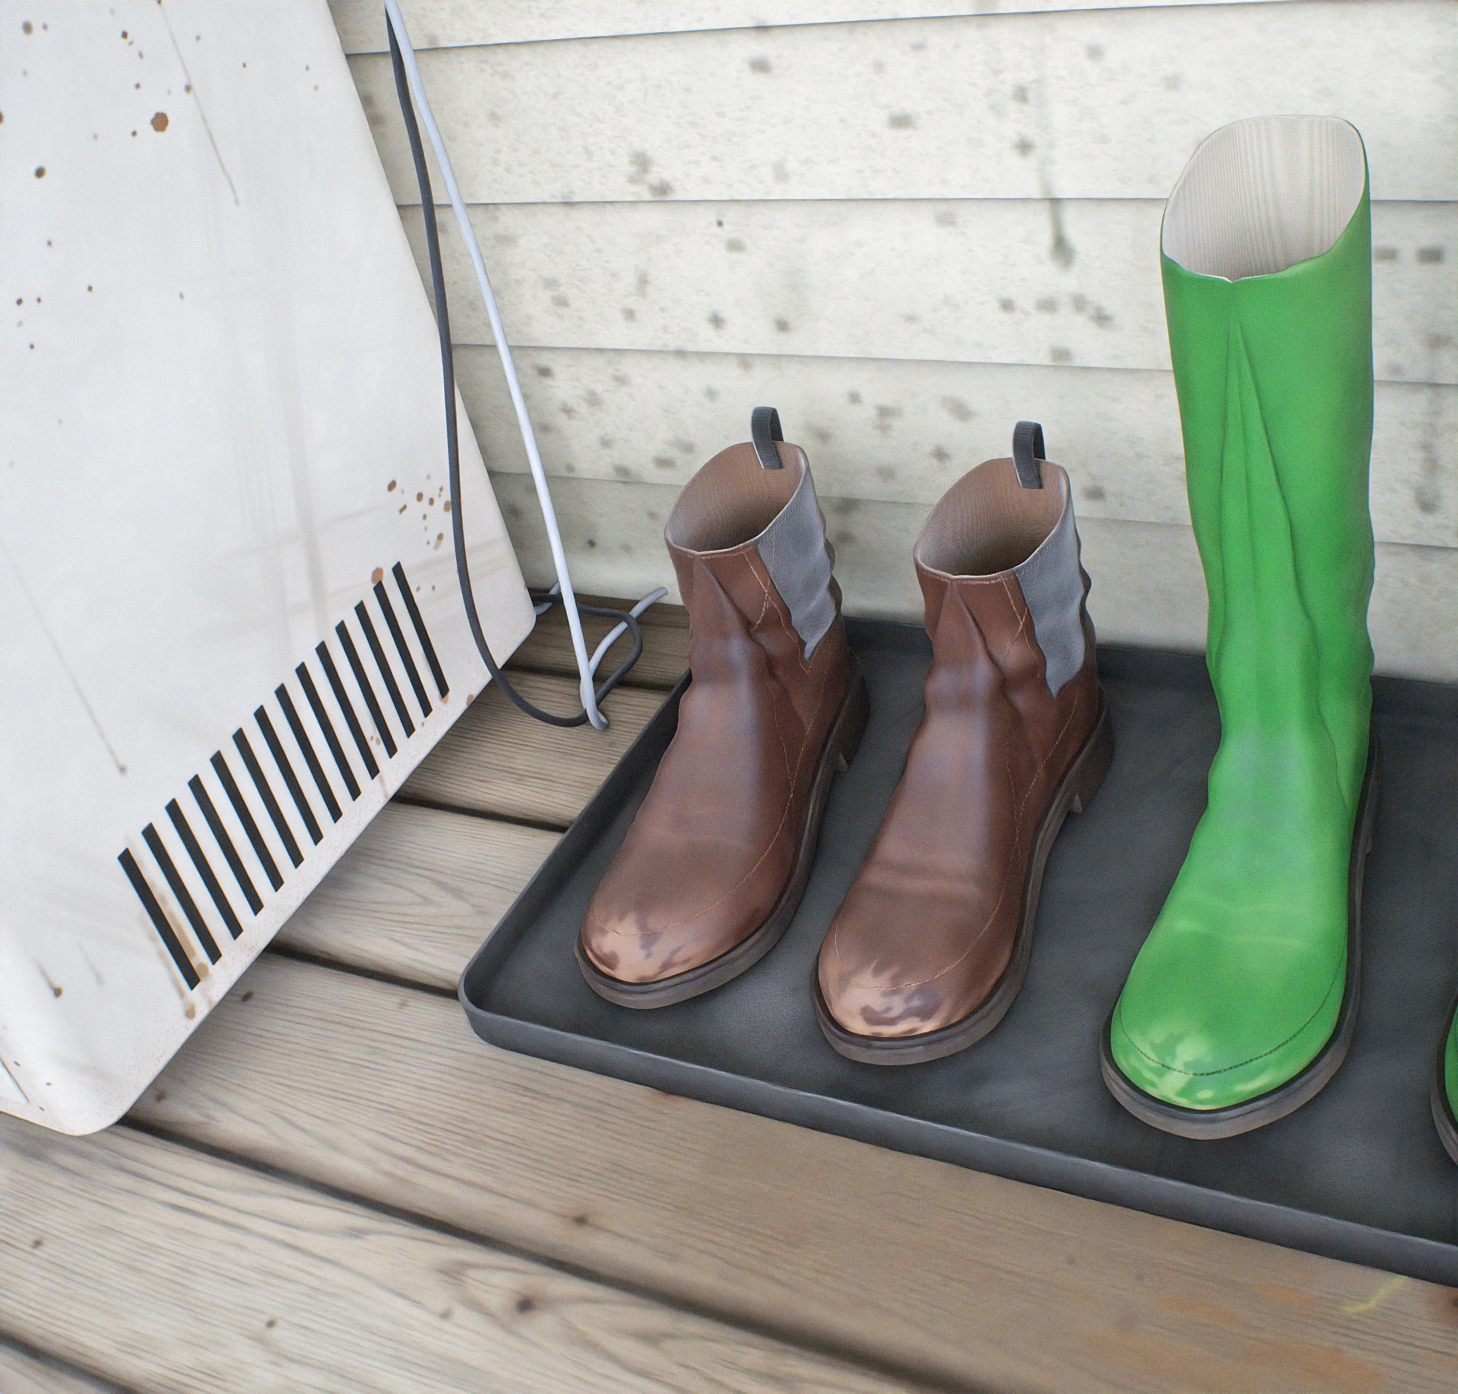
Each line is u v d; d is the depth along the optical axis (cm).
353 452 111.6
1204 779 108.1
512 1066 103.6
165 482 99.0
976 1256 87.2
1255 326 79.5
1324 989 89.4
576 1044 100.2
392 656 117.1
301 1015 110.6
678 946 101.5
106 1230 100.8
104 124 92.4
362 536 113.2
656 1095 99.4
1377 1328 79.7
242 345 102.6
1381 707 108.4
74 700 95.5
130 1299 96.6
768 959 105.0
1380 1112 87.7
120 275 94.6
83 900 97.6
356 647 114.0
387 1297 93.2
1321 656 90.0
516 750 126.0
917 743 101.4
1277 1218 82.3
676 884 103.2
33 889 94.6
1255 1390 78.7
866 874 100.9
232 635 104.8
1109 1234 86.4
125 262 94.7
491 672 118.9
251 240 102.2
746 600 105.7
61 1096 99.3
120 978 100.5
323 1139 102.5
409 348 114.8
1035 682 101.3
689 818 105.8
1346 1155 86.4
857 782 114.9
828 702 113.3
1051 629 100.8
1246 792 92.0
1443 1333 78.7
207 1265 97.3
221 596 103.7
